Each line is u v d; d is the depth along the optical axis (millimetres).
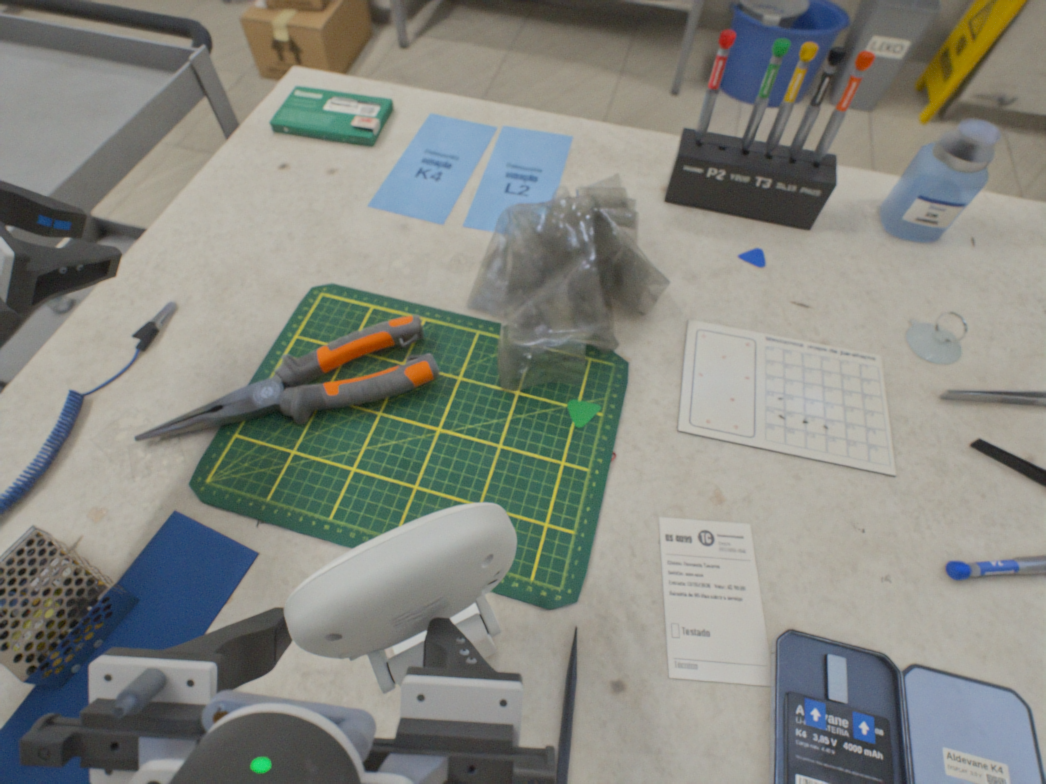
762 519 410
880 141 1942
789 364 478
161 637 363
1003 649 366
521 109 668
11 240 296
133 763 192
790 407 456
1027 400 457
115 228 1001
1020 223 574
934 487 424
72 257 331
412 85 2093
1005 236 564
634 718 344
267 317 502
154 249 544
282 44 1973
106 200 1754
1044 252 553
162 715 191
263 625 252
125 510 409
